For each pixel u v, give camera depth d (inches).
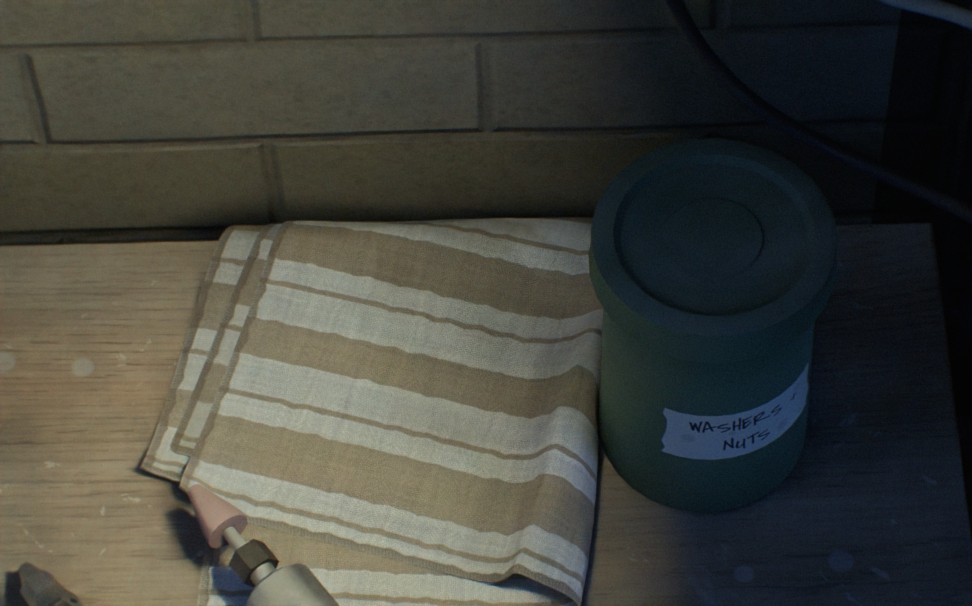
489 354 52.26
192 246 53.98
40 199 58.17
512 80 55.25
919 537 50.15
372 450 51.17
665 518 50.47
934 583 49.63
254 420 51.58
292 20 53.67
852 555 49.98
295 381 52.02
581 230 53.68
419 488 50.70
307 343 52.48
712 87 55.52
